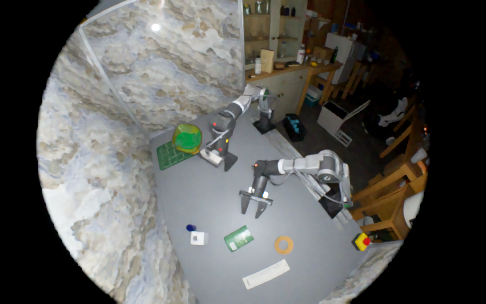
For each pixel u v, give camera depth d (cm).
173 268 40.9
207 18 57.1
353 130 181.0
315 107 219.5
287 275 41.9
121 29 40.1
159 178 76.5
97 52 40.3
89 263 13.1
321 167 37.0
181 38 59.7
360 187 125.4
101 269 14.9
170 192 70.8
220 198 67.6
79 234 15.2
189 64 73.6
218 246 53.0
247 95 49.6
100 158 34.9
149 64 61.4
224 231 57.3
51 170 14.4
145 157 75.7
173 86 78.9
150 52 57.0
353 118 198.1
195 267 46.9
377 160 142.5
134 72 59.7
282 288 38.3
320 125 191.9
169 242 52.0
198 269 46.3
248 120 101.3
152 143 94.8
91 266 13.1
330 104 176.2
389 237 72.7
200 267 46.9
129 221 35.5
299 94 164.6
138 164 62.8
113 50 44.9
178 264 46.2
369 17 148.5
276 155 80.9
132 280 20.4
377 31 195.2
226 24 64.0
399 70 225.3
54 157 16.1
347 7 120.5
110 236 24.0
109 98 52.6
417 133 63.4
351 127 185.2
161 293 25.3
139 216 42.7
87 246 15.4
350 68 170.8
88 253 14.6
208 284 41.8
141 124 85.0
